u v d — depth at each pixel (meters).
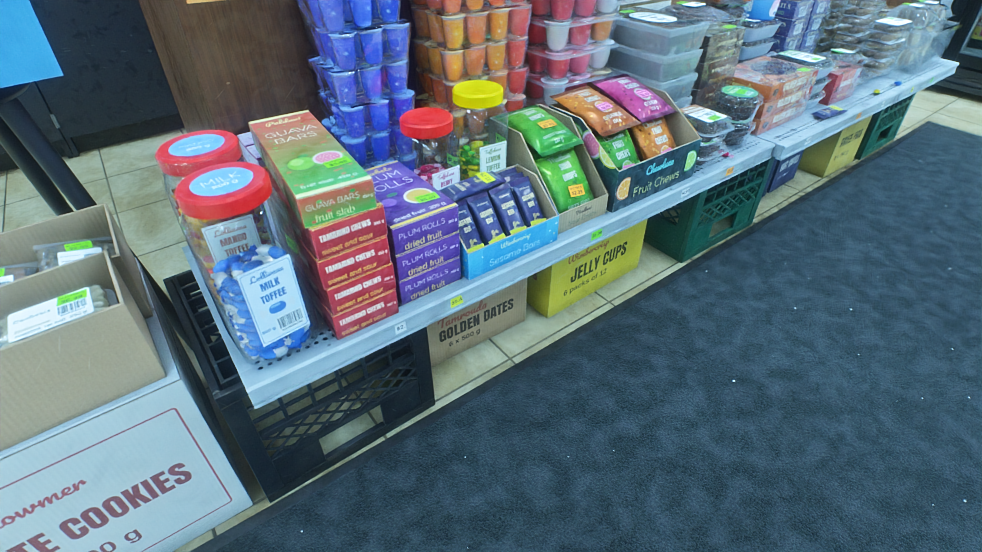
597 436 0.935
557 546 0.780
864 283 1.276
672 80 1.082
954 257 1.360
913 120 2.156
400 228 0.680
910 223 1.497
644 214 1.000
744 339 1.126
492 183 0.830
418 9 0.895
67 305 0.595
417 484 0.863
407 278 0.733
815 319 1.174
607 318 1.187
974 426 0.936
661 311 1.201
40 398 0.558
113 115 1.917
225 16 0.758
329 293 0.650
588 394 1.011
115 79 1.866
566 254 0.905
